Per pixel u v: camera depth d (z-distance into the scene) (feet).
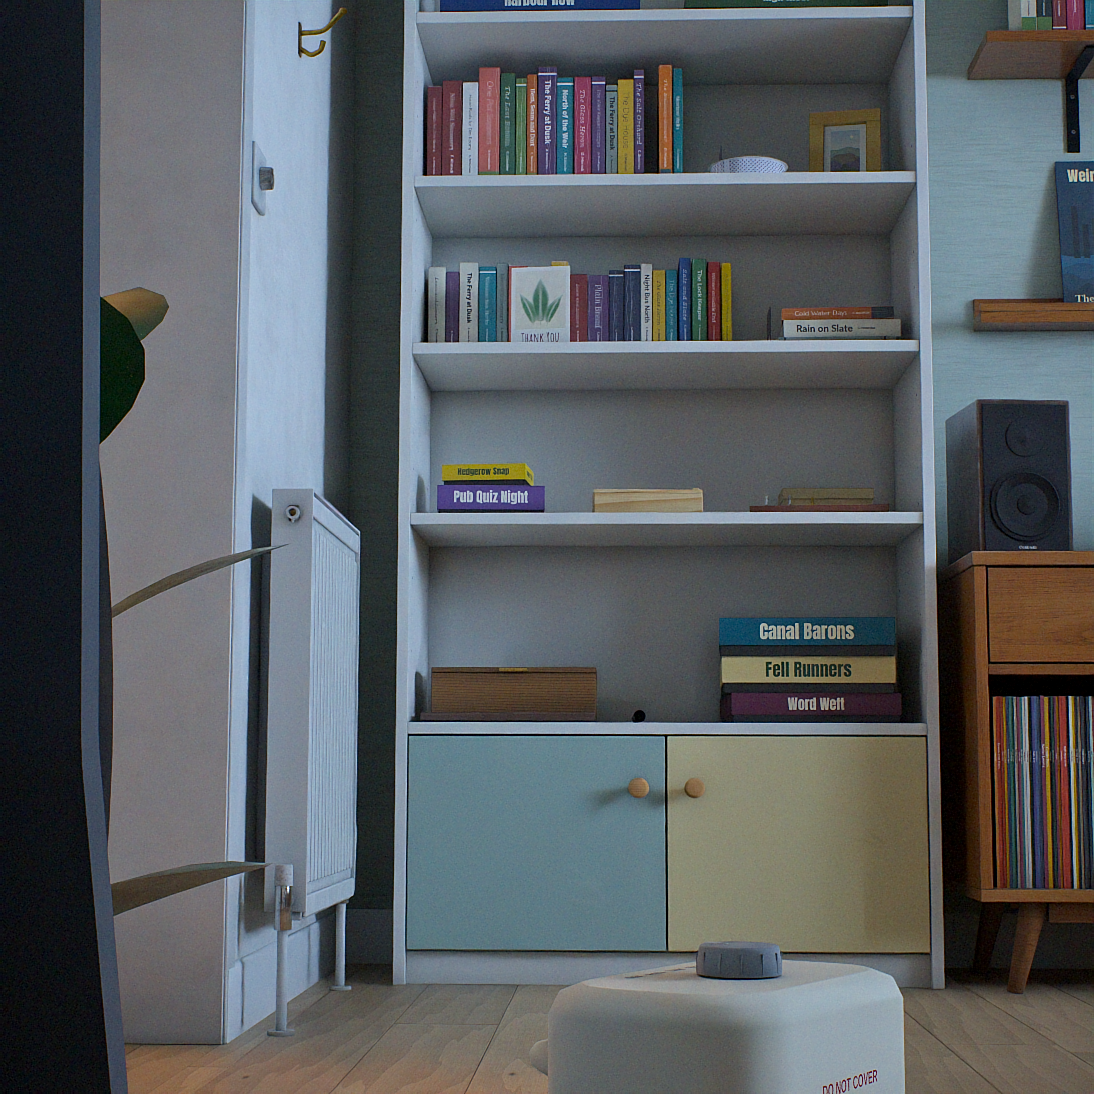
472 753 10.886
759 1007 2.848
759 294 12.254
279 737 8.953
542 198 11.512
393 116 12.607
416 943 10.777
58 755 1.795
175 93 8.862
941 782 11.613
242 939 8.870
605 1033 2.895
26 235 1.834
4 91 1.847
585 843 10.803
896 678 11.939
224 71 8.864
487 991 10.453
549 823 10.824
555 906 10.769
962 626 10.888
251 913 9.086
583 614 12.064
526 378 11.862
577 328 11.793
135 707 8.541
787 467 12.119
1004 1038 8.655
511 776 10.863
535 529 11.272
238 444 8.687
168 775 8.500
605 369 11.590
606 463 12.169
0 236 1.835
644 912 10.746
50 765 1.797
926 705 10.832
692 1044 2.821
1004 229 12.356
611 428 12.193
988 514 10.982
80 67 1.846
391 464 12.340
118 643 8.577
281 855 8.889
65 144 1.840
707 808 10.798
